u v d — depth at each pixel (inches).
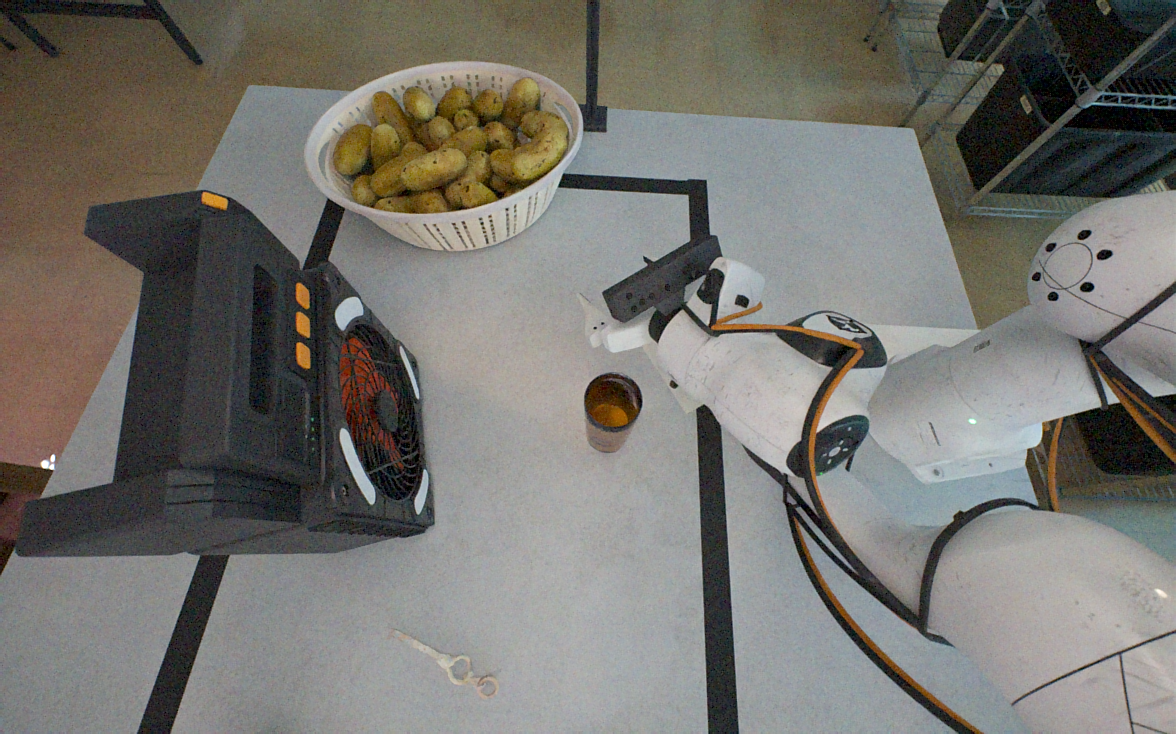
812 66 86.28
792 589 21.20
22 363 56.91
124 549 10.36
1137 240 10.59
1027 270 69.61
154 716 18.32
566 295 26.85
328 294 15.51
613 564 21.27
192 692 18.69
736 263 15.30
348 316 16.56
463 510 21.91
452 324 25.77
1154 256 10.36
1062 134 54.17
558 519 21.94
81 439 22.41
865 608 21.02
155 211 12.11
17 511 40.66
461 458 22.87
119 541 9.65
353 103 26.45
